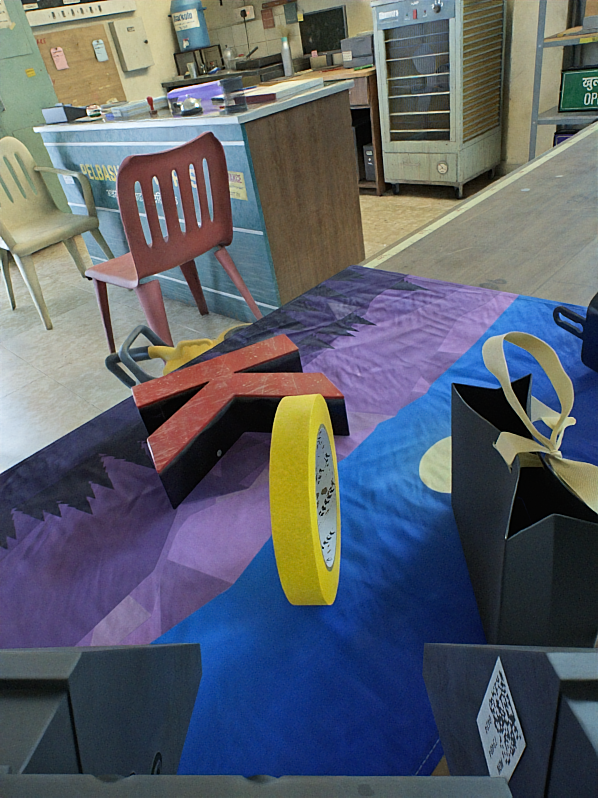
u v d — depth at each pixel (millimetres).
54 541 398
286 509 252
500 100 3350
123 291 3100
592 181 846
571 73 2765
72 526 407
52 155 2982
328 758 251
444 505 363
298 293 2315
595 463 370
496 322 545
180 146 1701
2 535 412
